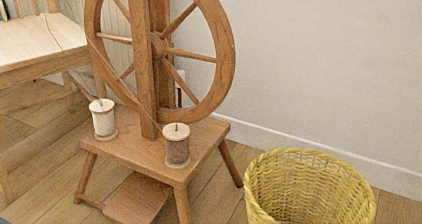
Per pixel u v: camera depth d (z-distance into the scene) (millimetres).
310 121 1188
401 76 981
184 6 1236
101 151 970
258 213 792
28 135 1440
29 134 1446
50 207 1114
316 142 1213
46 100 1276
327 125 1163
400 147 1073
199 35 1259
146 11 807
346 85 1071
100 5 941
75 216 1082
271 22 1102
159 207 1007
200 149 955
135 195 1048
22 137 1429
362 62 1017
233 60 794
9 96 1712
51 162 1296
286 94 1188
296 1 1034
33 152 1347
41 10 1501
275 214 1034
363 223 746
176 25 829
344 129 1139
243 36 1172
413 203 1100
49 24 1203
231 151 1330
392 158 1101
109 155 959
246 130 1325
